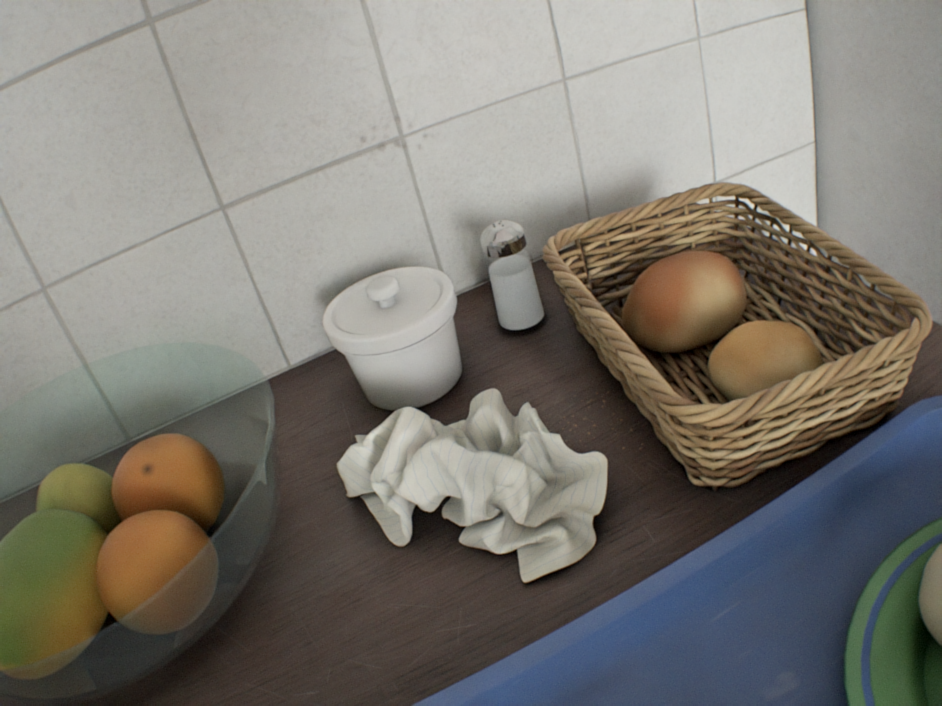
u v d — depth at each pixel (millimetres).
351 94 556
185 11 479
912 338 370
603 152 669
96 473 478
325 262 608
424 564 425
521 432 446
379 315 529
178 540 391
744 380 434
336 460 520
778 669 313
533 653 333
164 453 448
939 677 276
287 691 371
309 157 564
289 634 403
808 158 777
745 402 362
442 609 396
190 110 511
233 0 489
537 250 686
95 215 514
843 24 654
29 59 446
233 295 587
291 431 560
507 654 363
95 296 540
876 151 693
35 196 489
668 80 662
